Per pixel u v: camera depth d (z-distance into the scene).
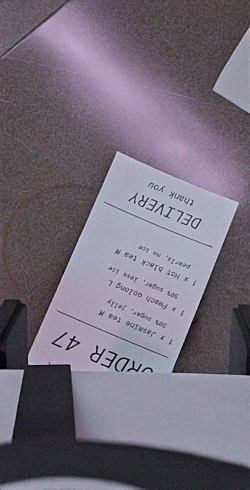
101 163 0.320
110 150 0.321
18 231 0.314
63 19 0.330
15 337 0.221
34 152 0.320
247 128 0.325
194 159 0.321
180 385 0.163
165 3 0.333
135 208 0.316
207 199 0.317
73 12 0.331
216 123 0.325
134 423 0.140
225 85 0.326
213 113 0.325
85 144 0.321
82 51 0.328
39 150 0.320
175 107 0.325
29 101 0.323
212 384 0.165
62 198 0.317
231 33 0.332
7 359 0.208
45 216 0.315
